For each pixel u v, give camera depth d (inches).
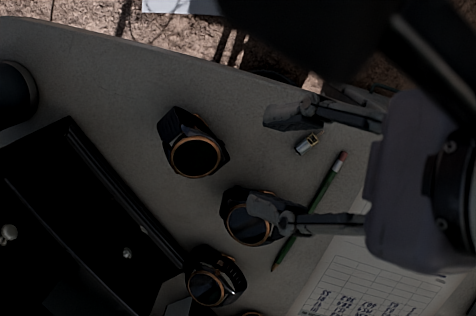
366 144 13.34
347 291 16.16
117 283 11.92
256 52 39.87
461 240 2.92
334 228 4.84
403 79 39.66
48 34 12.46
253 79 12.74
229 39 39.50
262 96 12.93
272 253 15.58
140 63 12.74
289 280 16.13
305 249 15.39
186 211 15.04
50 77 13.13
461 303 16.24
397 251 3.40
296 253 15.50
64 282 11.27
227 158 12.60
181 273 16.40
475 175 2.70
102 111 13.56
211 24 38.96
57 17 39.44
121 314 11.58
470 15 35.95
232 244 15.53
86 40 12.50
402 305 16.36
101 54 12.68
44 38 12.53
